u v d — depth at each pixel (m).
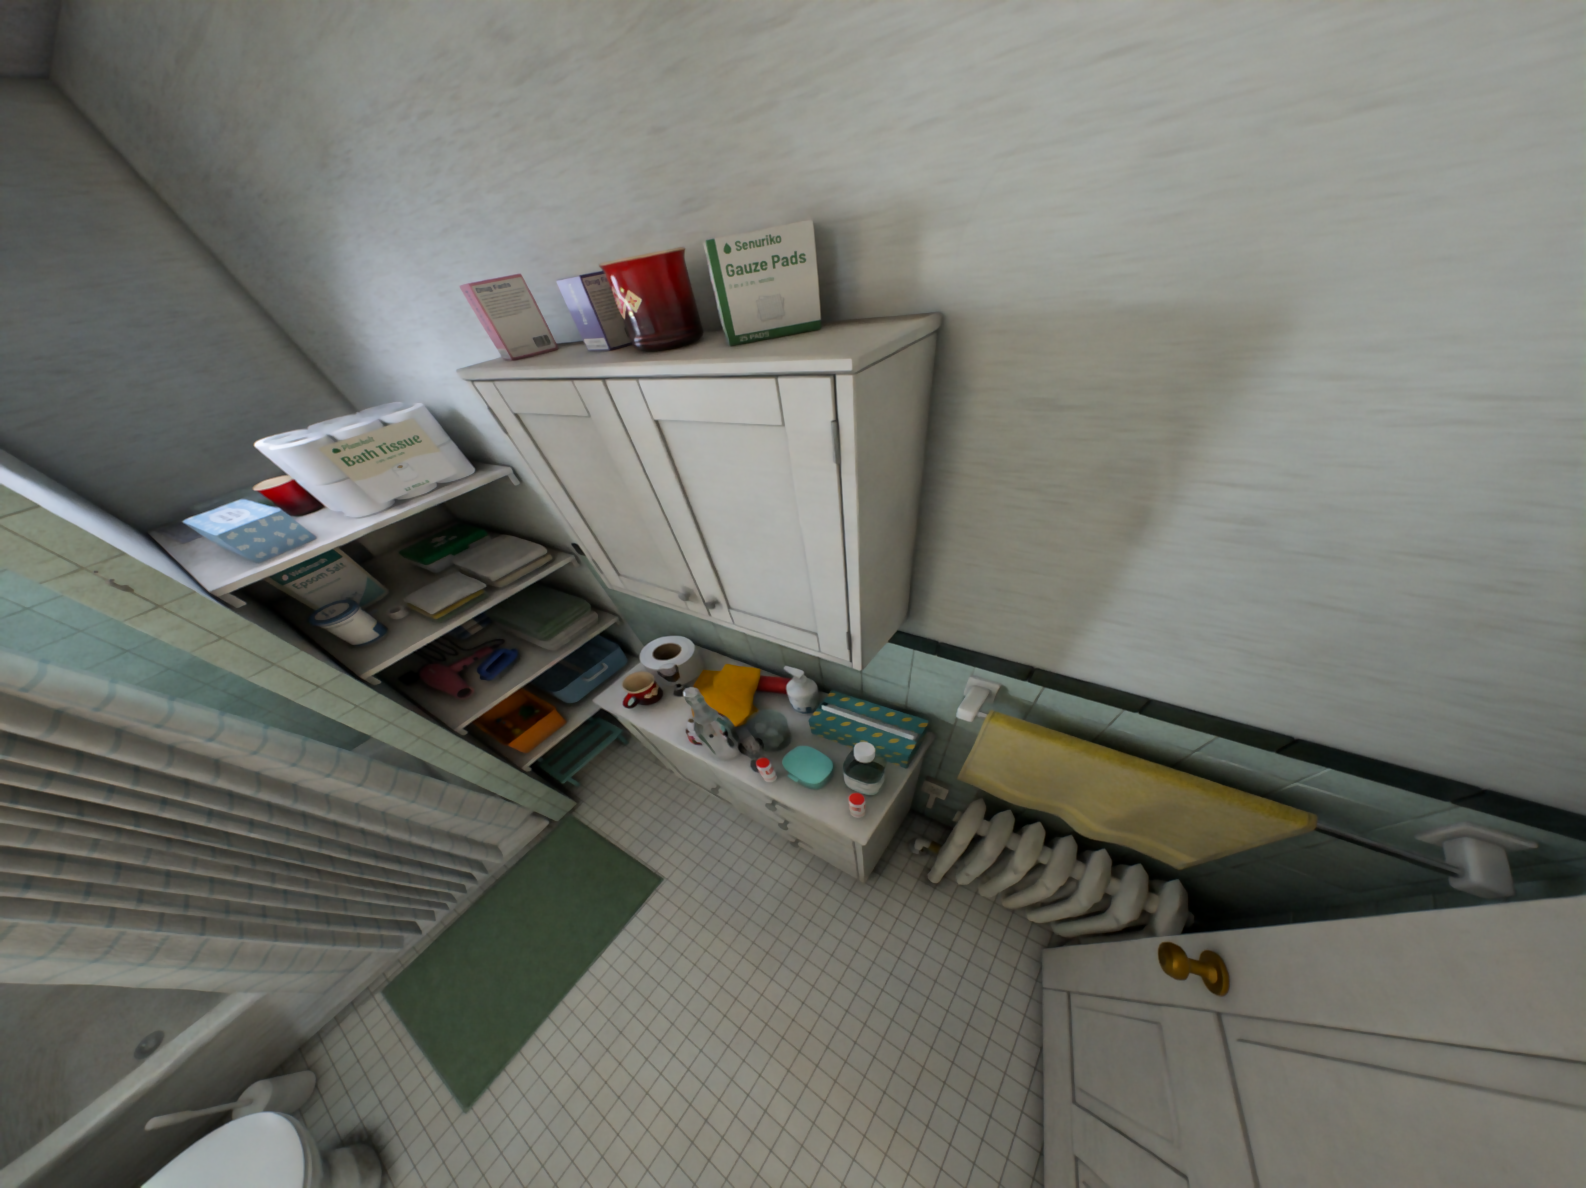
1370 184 0.283
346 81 0.586
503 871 1.750
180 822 0.970
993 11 0.304
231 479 1.327
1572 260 0.269
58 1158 1.045
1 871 0.804
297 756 1.061
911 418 0.499
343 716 1.107
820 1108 1.156
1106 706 0.750
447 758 1.370
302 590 1.257
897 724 1.031
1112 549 0.546
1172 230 0.336
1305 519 0.429
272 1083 1.265
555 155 0.523
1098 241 0.360
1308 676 0.543
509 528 1.589
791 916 1.490
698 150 0.449
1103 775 0.773
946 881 1.500
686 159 0.460
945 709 1.019
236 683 1.519
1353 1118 0.434
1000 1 0.300
